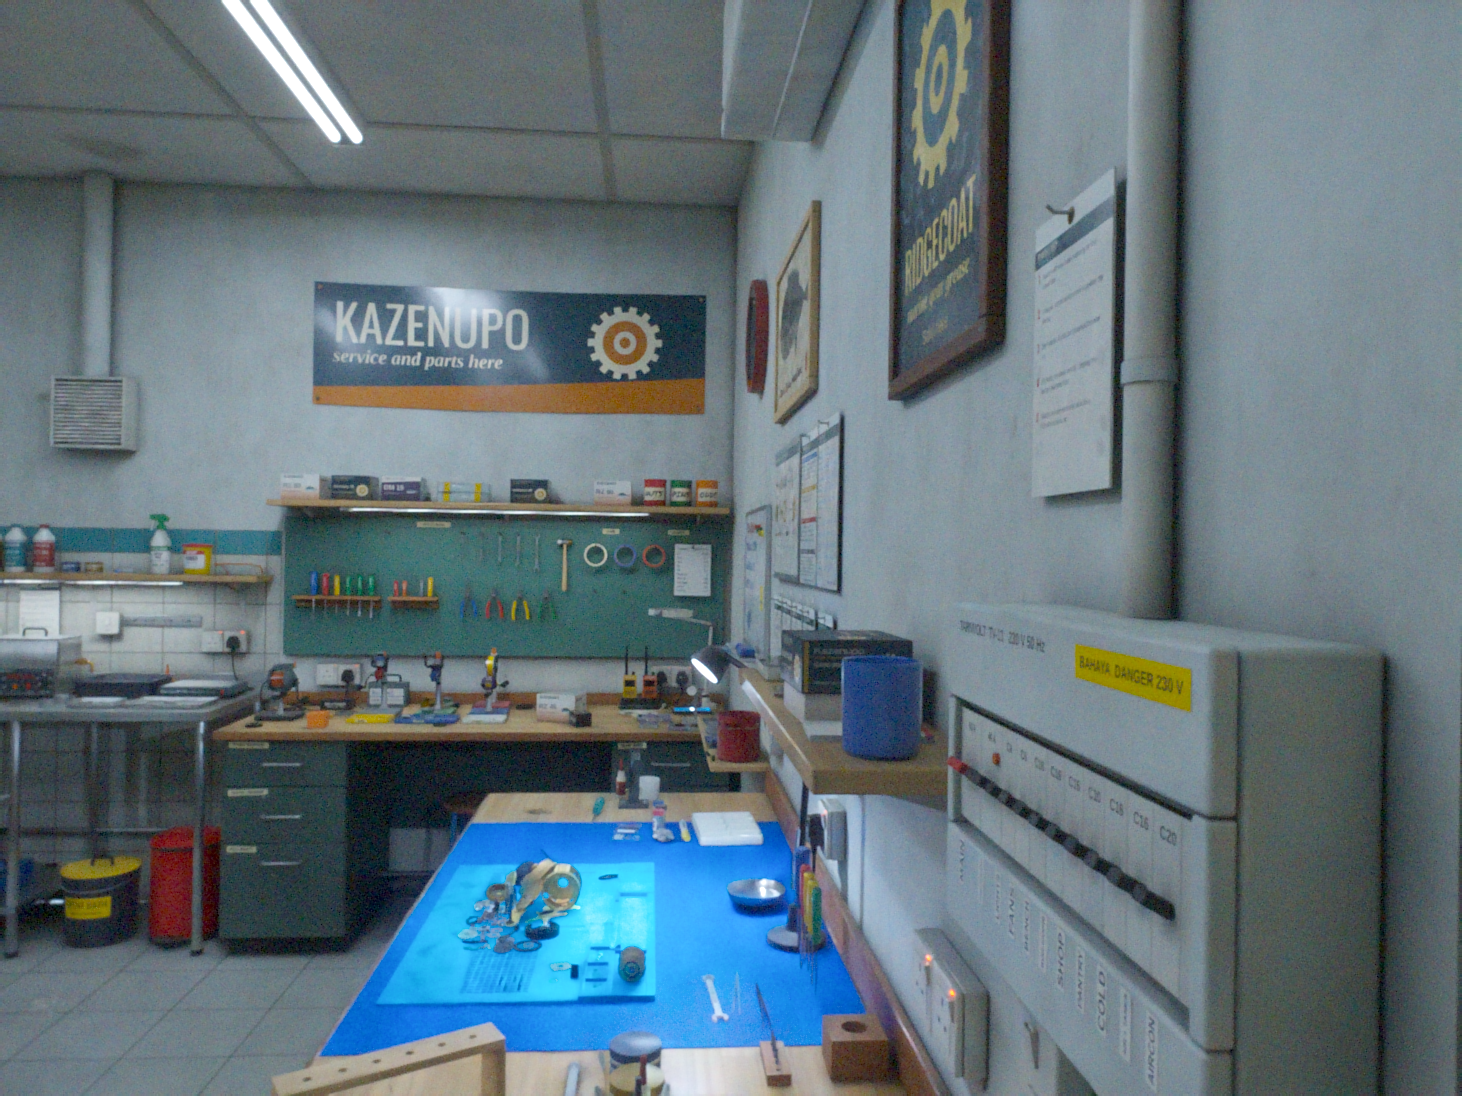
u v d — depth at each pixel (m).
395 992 1.466
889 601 1.441
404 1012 1.412
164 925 3.645
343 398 4.163
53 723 4.076
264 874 3.532
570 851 2.173
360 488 3.996
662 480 4.104
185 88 3.264
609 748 4.220
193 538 4.120
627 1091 1.141
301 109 3.408
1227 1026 0.457
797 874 1.513
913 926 1.283
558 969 1.552
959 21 1.104
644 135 3.572
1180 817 0.494
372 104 3.360
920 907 1.251
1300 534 0.530
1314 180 0.524
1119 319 0.741
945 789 0.947
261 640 4.139
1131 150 0.660
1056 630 0.630
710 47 2.942
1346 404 0.497
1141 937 0.530
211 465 4.127
